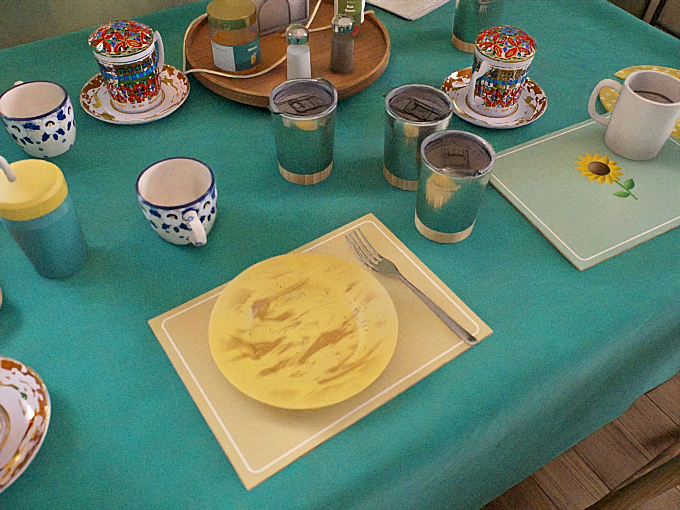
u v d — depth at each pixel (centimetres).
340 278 68.1
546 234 75.3
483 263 72.5
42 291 68.3
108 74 84.9
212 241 73.9
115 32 82.4
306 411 58.7
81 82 95.9
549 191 80.5
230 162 83.8
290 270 68.6
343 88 89.4
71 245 67.2
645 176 82.8
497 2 97.5
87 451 56.1
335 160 84.6
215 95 94.4
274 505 52.3
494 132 89.6
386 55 95.6
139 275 70.1
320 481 53.8
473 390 60.0
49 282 69.1
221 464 55.6
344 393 58.1
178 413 58.8
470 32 101.5
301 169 78.9
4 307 66.7
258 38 90.5
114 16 121.2
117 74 84.5
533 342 64.2
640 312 67.7
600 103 95.2
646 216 77.6
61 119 79.8
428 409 58.7
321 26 103.6
